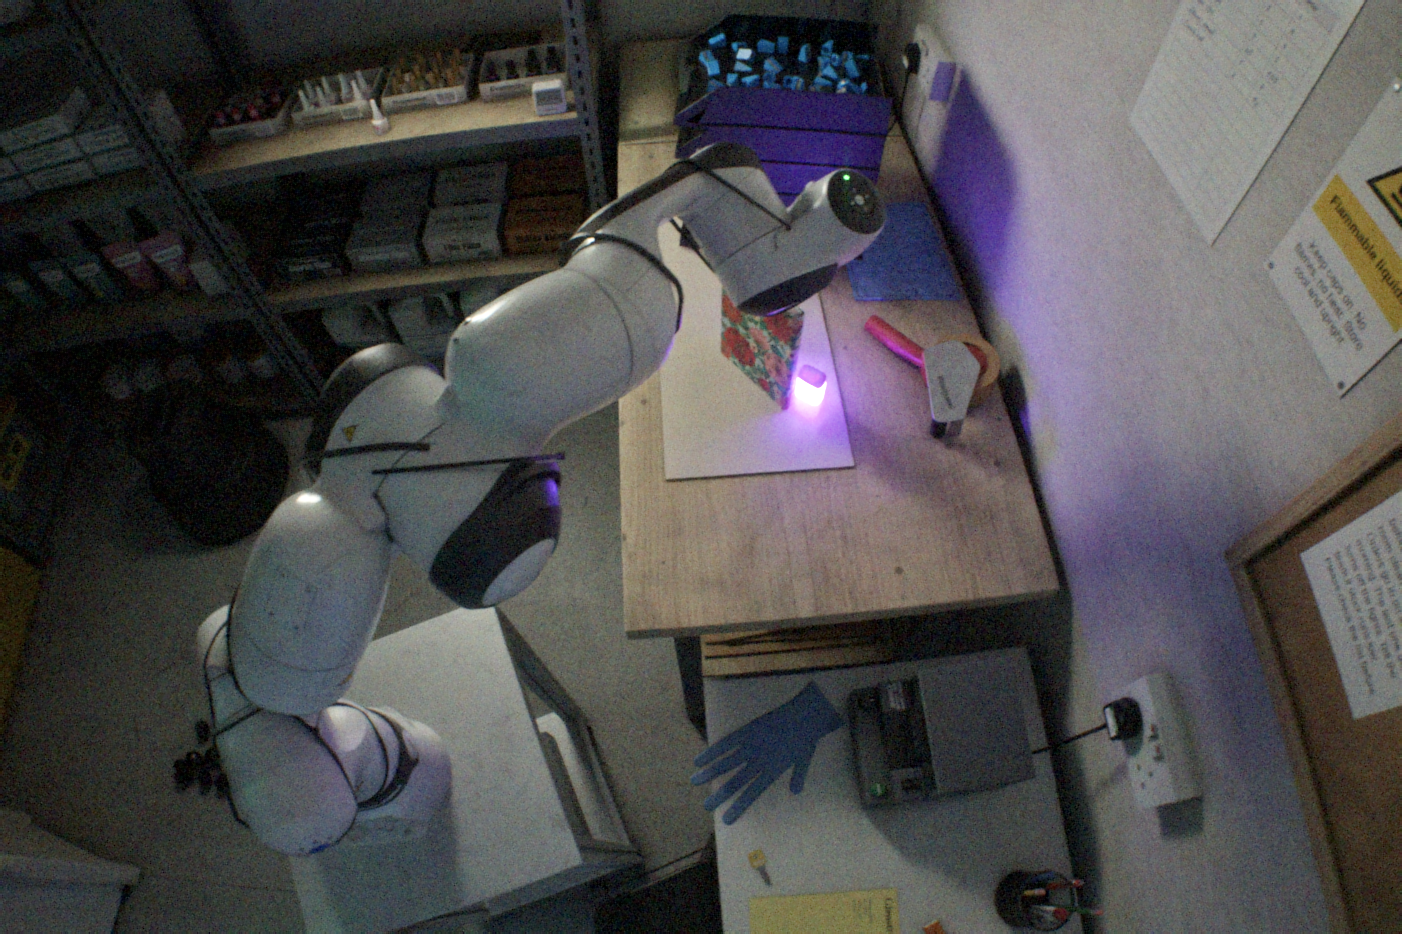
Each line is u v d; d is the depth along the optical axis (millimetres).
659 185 625
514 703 948
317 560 440
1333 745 487
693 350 1193
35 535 1895
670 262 1294
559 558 1982
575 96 1368
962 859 948
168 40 1487
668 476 1077
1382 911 410
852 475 1082
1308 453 536
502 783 894
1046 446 1054
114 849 1524
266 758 542
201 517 1864
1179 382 720
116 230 1778
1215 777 660
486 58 1499
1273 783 571
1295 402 548
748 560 1015
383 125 1394
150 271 1738
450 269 1798
